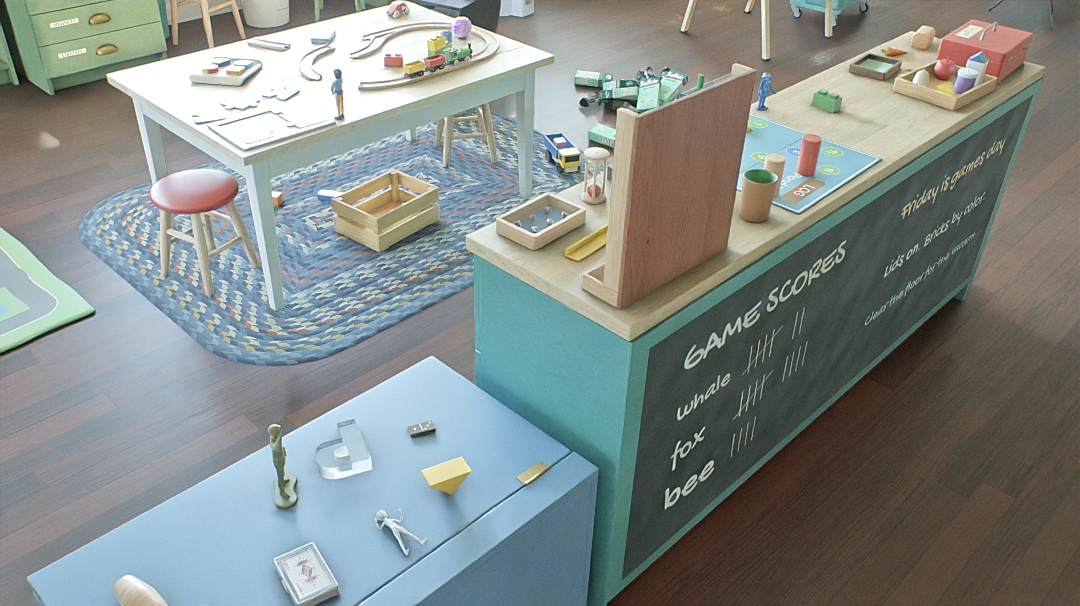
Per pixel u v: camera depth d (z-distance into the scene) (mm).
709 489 2056
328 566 1439
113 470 2278
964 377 2693
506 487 1588
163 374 2585
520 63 3121
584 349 1611
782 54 4910
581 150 3851
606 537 1795
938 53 2511
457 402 1765
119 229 3208
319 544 1473
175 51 4650
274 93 2824
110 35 4206
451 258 3127
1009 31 2561
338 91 2644
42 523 2134
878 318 2426
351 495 1561
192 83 2883
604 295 1557
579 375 1651
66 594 1380
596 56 4791
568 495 1593
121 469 2282
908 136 2164
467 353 2708
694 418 1830
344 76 2972
